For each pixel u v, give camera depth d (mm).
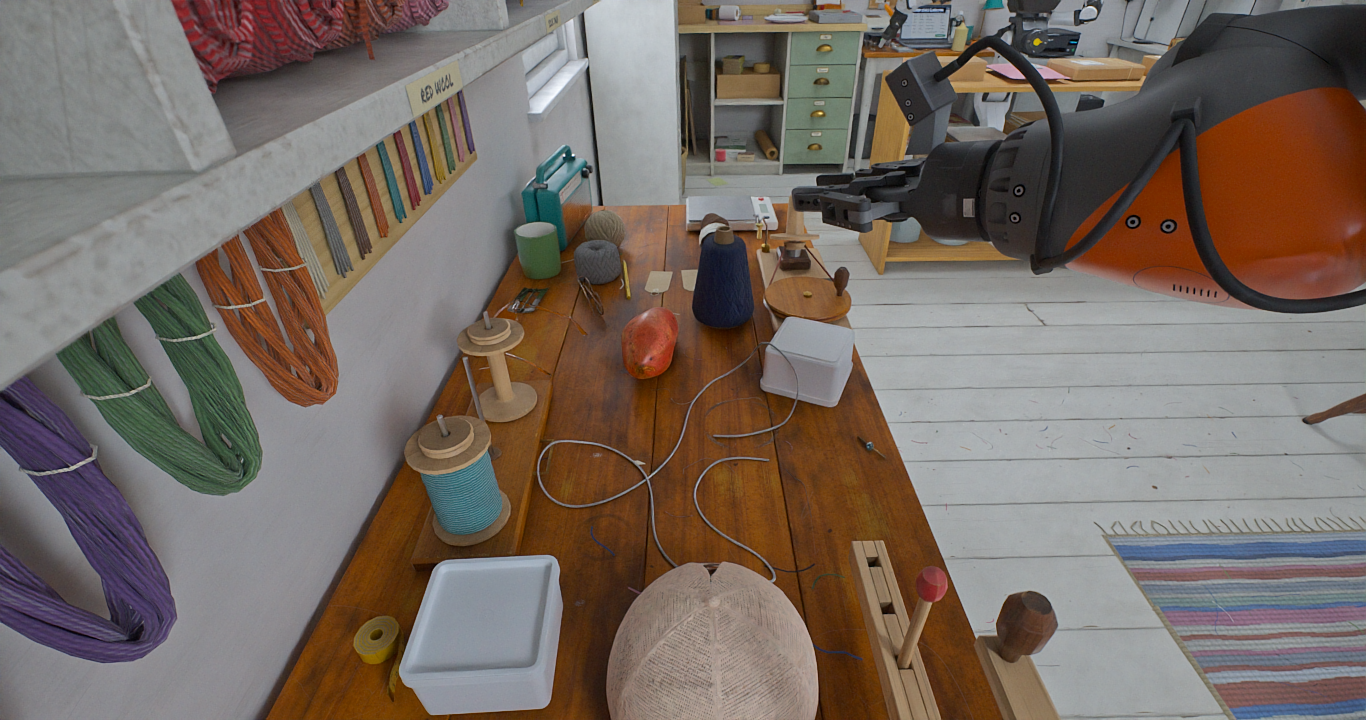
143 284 140
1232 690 1252
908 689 478
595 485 750
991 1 3880
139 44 142
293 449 601
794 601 615
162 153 156
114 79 146
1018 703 307
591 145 2467
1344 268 304
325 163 211
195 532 480
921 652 568
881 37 3872
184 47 155
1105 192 359
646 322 894
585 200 1424
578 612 607
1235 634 1352
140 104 149
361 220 702
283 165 189
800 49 3626
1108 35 4164
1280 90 310
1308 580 1463
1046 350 2311
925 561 652
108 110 150
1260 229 308
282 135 193
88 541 350
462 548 644
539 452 787
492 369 800
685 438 819
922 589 430
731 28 3532
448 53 339
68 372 383
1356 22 307
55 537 373
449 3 416
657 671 461
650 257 1290
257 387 552
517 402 833
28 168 158
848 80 3729
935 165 451
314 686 549
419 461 589
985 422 1970
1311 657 1304
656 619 486
